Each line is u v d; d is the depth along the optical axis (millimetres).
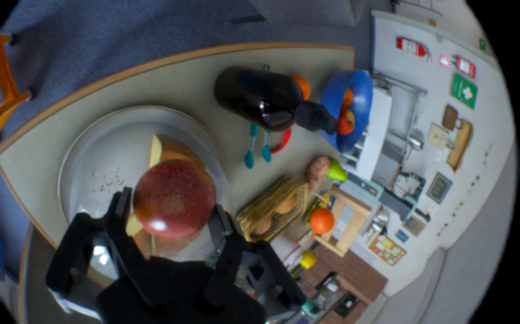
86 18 479
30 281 139
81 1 404
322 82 455
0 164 109
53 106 158
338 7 416
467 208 1261
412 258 2353
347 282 3244
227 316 72
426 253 2049
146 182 131
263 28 1059
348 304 2943
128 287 65
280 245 672
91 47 580
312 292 3214
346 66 491
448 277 1098
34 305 109
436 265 1556
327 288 3666
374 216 2563
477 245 754
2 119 272
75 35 490
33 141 150
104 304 50
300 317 3212
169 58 236
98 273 306
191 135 309
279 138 452
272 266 114
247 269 132
